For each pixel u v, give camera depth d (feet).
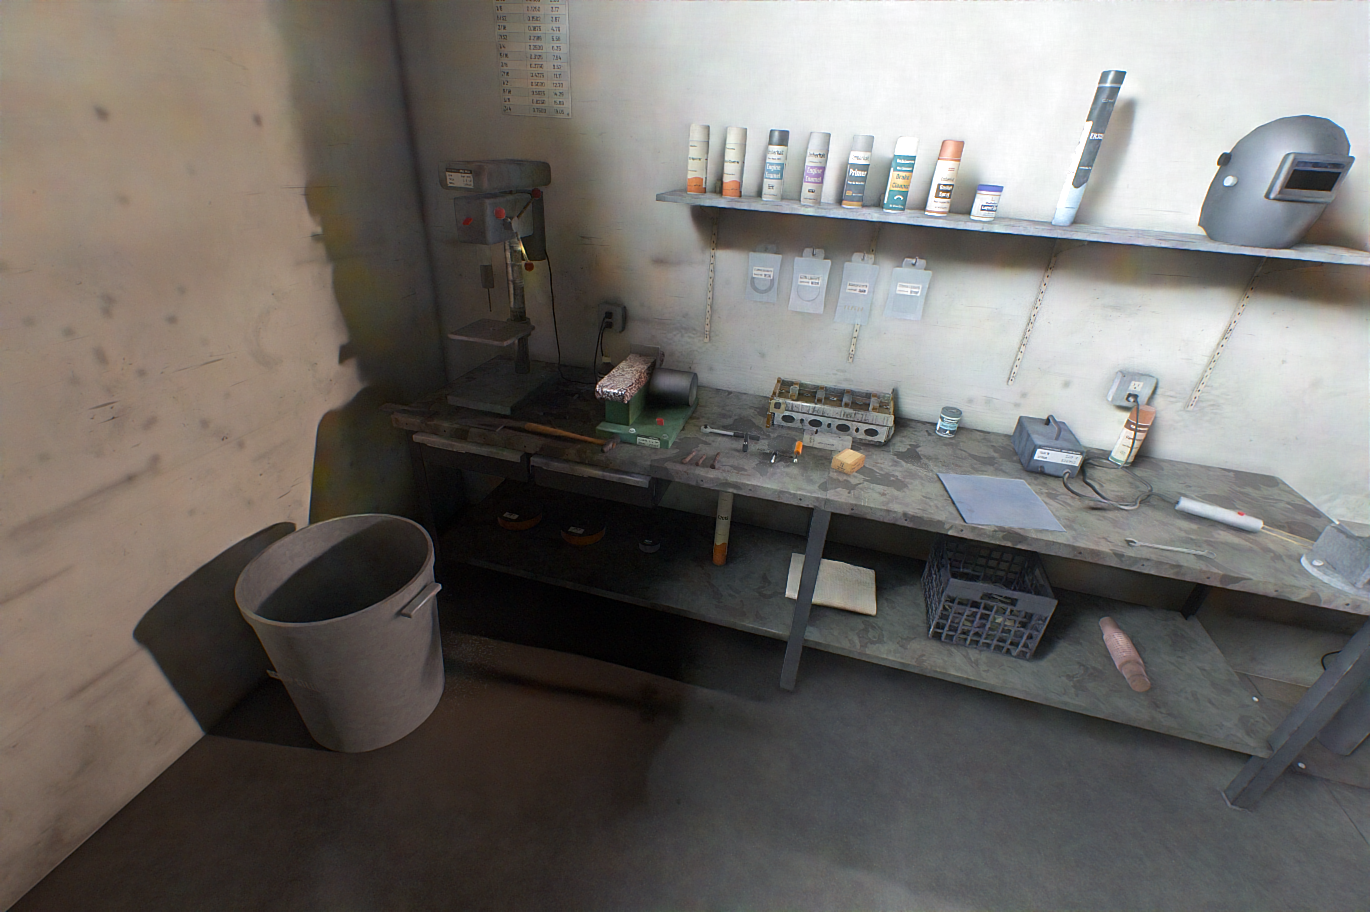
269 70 5.596
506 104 6.980
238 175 5.490
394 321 7.769
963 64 5.676
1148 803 6.097
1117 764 6.472
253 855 5.197
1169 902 5.288
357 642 5.328
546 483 6.516
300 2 5.772
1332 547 4.973
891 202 5.856
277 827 5.411
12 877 4.746
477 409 6.886
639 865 5.305
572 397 7.352
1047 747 6.609
